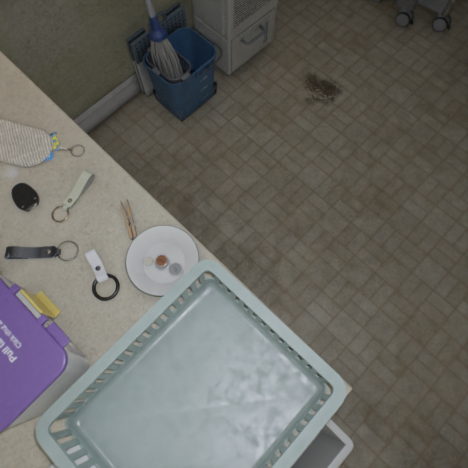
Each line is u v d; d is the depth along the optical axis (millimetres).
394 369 1460
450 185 1702
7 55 1311
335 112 1837
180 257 649
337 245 1623
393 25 2002
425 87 1873
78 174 713
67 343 496
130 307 631
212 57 1636
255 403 578
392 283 1566
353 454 1371
